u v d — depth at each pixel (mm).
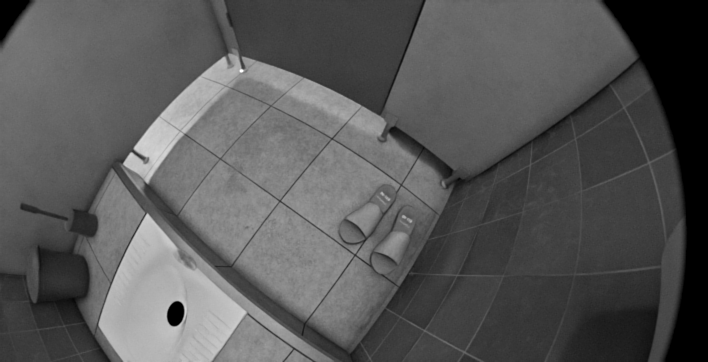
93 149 477
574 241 143
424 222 747
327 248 733
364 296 709
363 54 469
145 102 582
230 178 772
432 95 459
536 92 216
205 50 636
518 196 324
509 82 256
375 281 717
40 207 318
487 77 292
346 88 649
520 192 321
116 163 613
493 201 423
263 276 719
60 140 307
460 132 499
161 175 780
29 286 241
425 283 549
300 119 812
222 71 874
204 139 802
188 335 523
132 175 669
